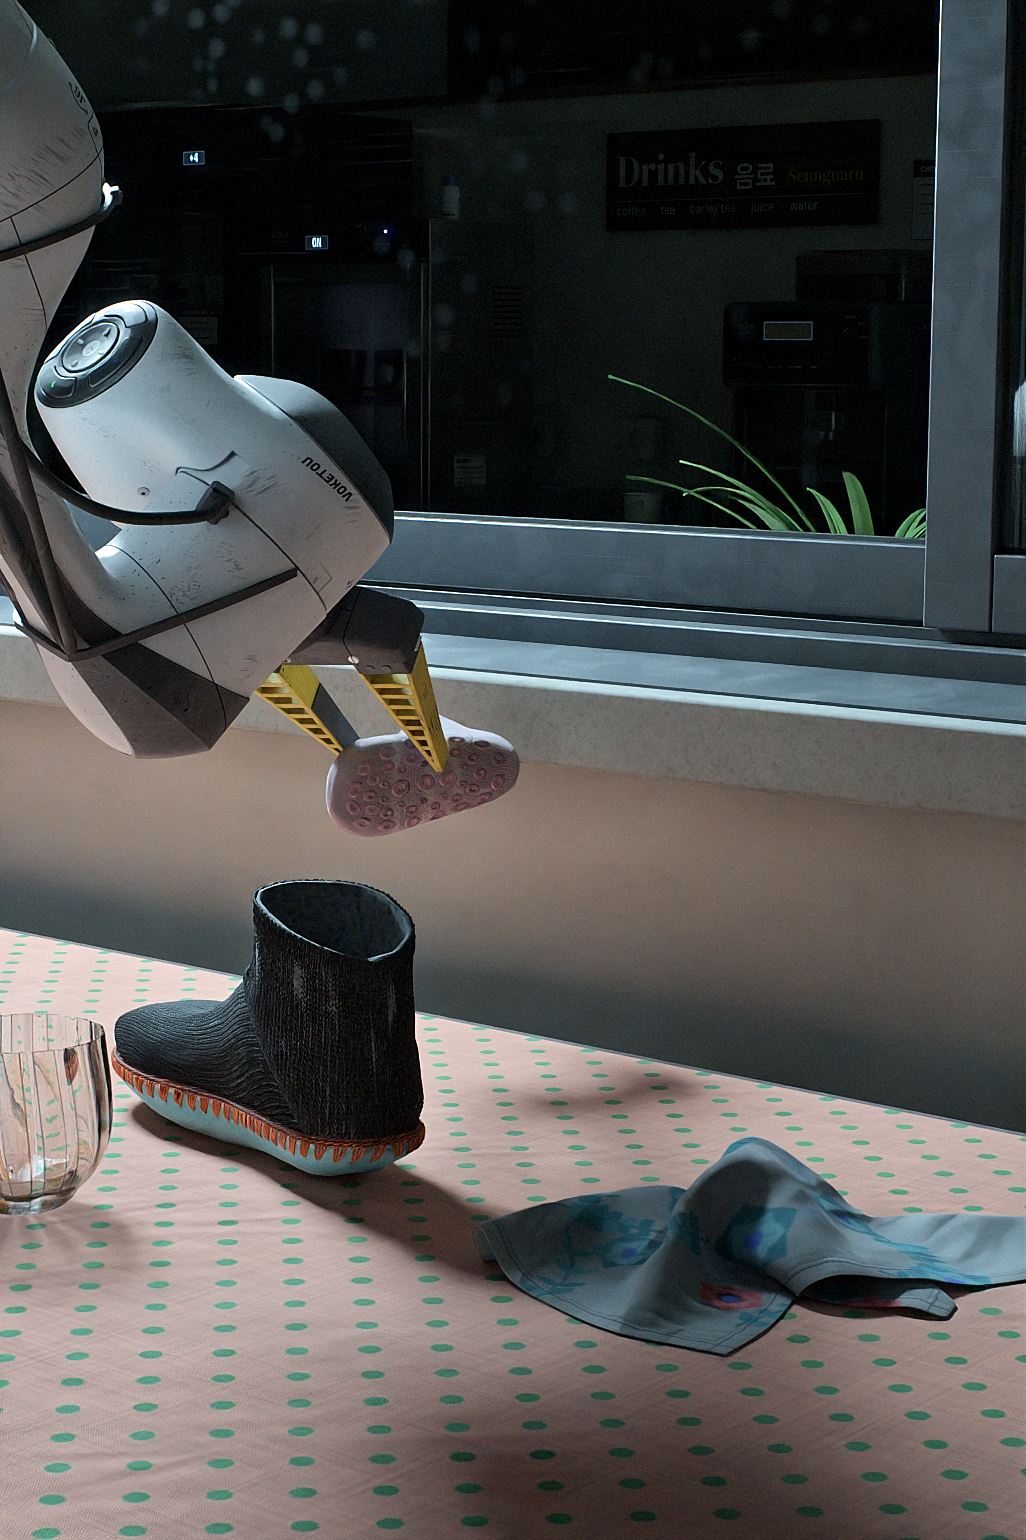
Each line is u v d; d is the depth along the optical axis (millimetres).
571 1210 1268
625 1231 1262
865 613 1718
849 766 1571
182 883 1987
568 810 1763
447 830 1827
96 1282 1215
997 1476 1011
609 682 1695
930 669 1636
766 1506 983
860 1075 1648
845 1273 1189
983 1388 1097
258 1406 1073
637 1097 1525
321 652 1497
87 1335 1149
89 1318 1169
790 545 1746
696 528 1799
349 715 1803
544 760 1707
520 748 1717
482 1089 1539
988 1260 1247
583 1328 1162
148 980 1801
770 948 1678
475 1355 1129
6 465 1228
